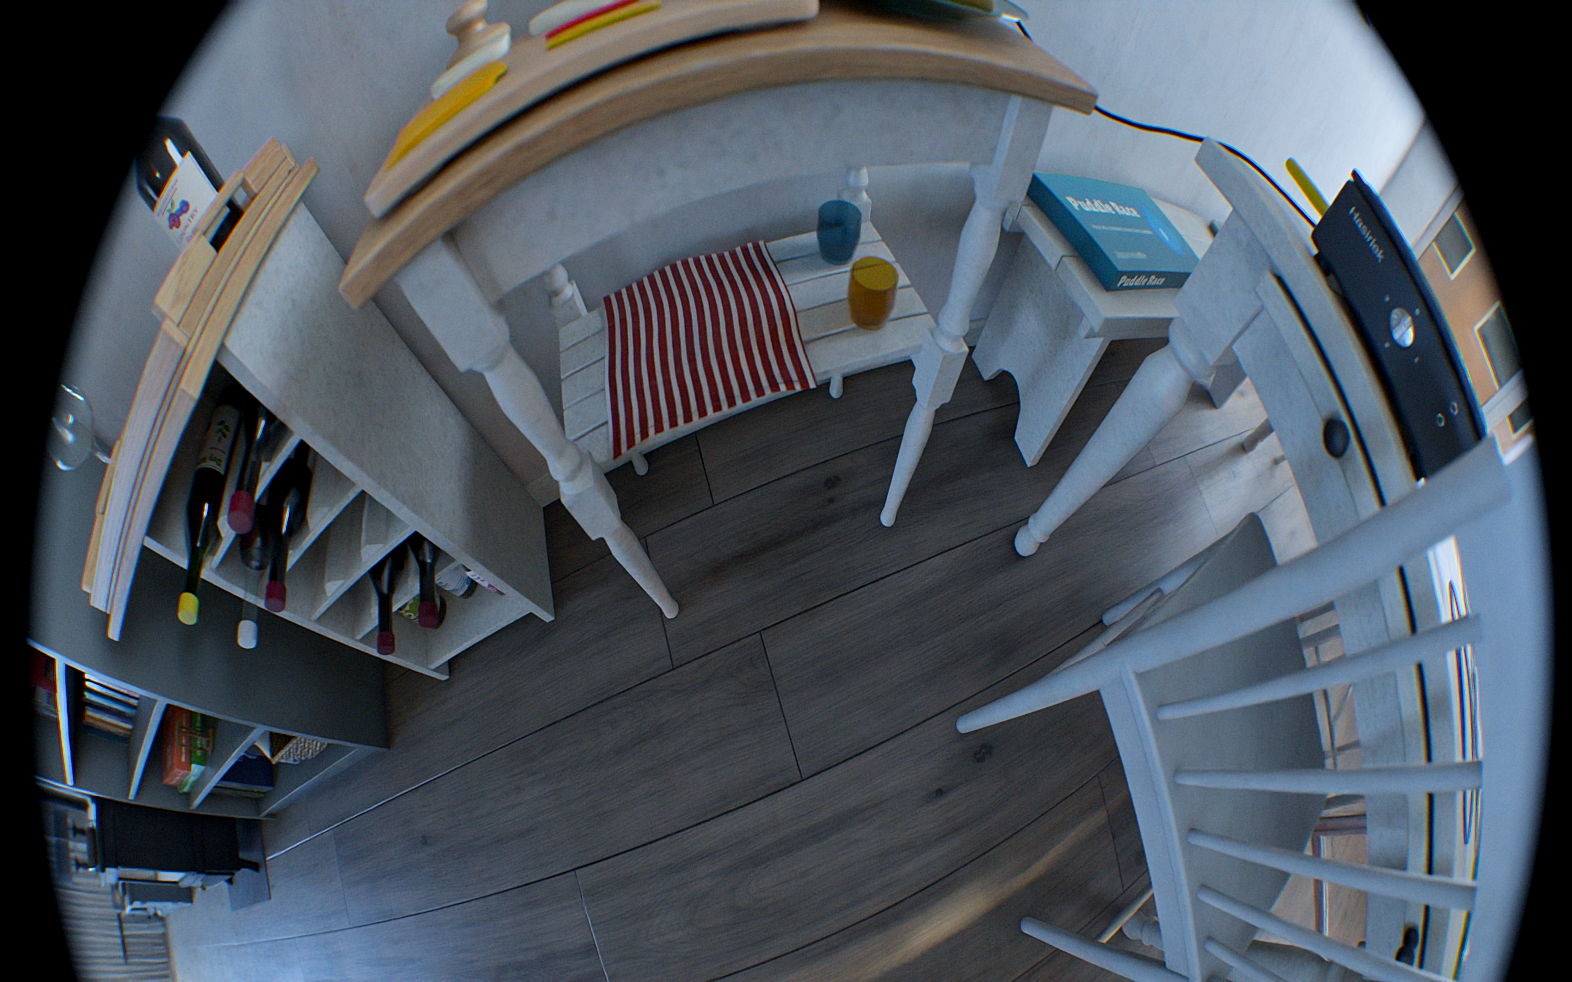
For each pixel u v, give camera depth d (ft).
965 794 2.559
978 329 3.062
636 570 2.065
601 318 1.707
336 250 0.819
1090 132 1.509
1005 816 2.525
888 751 2.620
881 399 3.102
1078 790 2.538
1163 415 1.341
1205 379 1.088
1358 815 1.257
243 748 1.343
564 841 2.519
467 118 0.376
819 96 0.634
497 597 2.564
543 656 2.753
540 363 2.036
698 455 3.020
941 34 0.516
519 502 2.573
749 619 2.784
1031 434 2.826
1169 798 1.104
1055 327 2.193
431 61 0.537
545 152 0.479
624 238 1.671
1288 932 0.550
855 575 2.833
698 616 2.792
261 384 0.545
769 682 2.708
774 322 1.657
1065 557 2.855
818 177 1.732
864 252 1.765
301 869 2.345
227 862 1.761
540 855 2.497
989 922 2.397
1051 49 1.068
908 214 2.050
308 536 1.100
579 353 1.667
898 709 2.667
